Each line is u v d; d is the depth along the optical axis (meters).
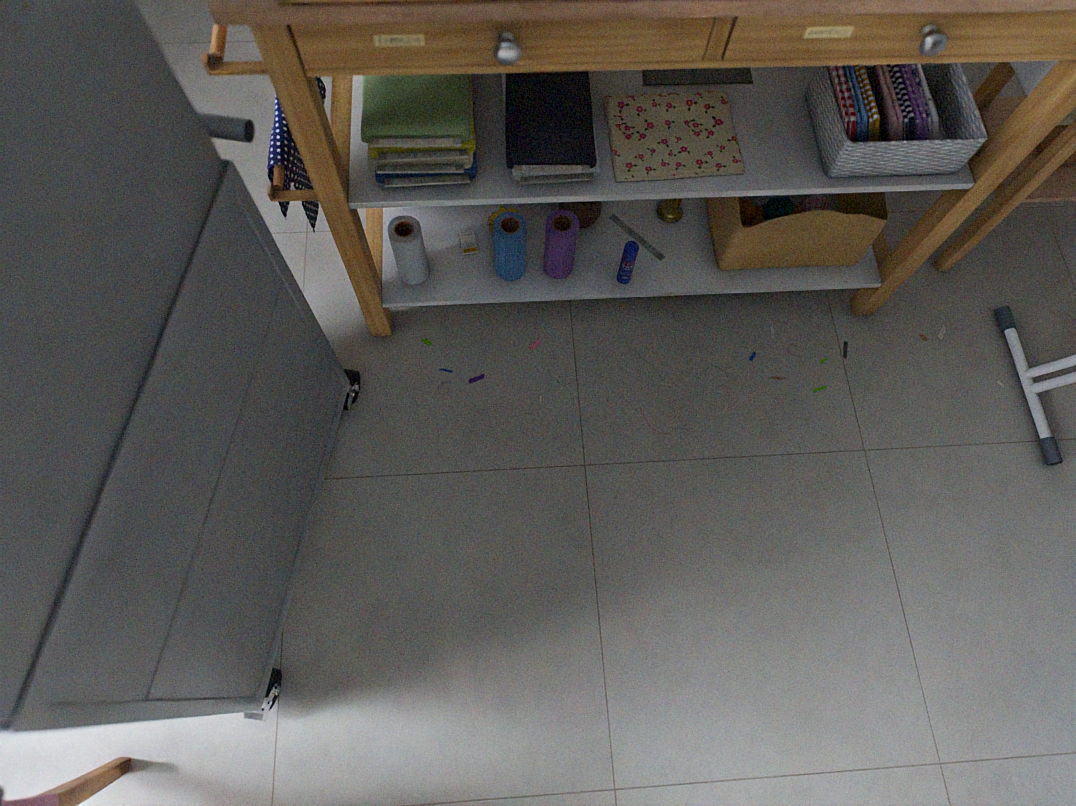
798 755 1.321
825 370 1.611
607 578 1.426
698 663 1.373
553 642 1.378
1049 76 1.057
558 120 1.186
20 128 0.536
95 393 0.671
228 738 1.298
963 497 1.513
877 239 1.595
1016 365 1.619
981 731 1.347
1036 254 1.746
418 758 1.297
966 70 1.958
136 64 0.657
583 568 1.431
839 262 1.535
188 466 0.866
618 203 1.587
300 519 1.307
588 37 0.898
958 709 1.360
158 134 0.706
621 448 1.526
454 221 1.554
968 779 1.316
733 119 1.261
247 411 1.004
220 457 0.947
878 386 1.601
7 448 0.572
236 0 0.809
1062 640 1.413
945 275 1.714
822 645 1.394
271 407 1.093
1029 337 1.660
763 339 1.634
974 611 1.428
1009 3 0.865
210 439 0.912
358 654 1.357
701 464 1.519
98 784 1.179
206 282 0.837
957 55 0.967
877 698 1.362
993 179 1.218
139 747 1.287
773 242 1.458
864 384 1.601
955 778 1.316
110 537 0.725
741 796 1.293
